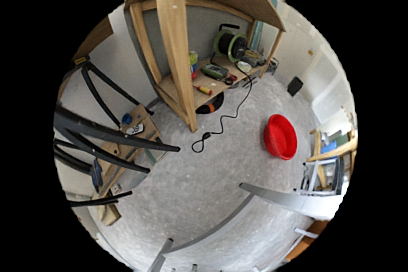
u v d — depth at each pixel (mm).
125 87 390
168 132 637
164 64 452
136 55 287
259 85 894
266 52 818
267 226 336
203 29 352
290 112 771
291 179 489
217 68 473
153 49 306
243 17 265
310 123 747
